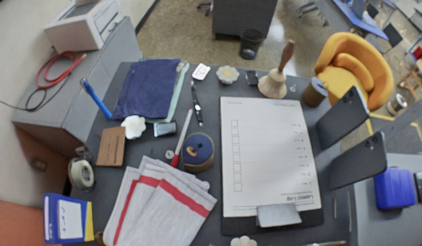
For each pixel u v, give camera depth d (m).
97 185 0.341
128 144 0.388
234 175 0.364
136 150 0.382
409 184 0.394
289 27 2.418
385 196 0.389
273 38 2.229
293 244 0.303
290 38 2.268
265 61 1.989
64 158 1.174
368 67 1.390
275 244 0.304
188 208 0.310
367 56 1.347
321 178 0.367
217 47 2.062
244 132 0.409
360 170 0.268
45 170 0.922
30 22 0.647
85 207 0.296
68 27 0.695
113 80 0.473
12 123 0.671
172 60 0.493
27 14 0.603
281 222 0.302
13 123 0.679
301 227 0.316
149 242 0.272
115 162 0.352
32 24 0.668
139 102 0.424
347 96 0.304
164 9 2.520
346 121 0.310
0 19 0.436
